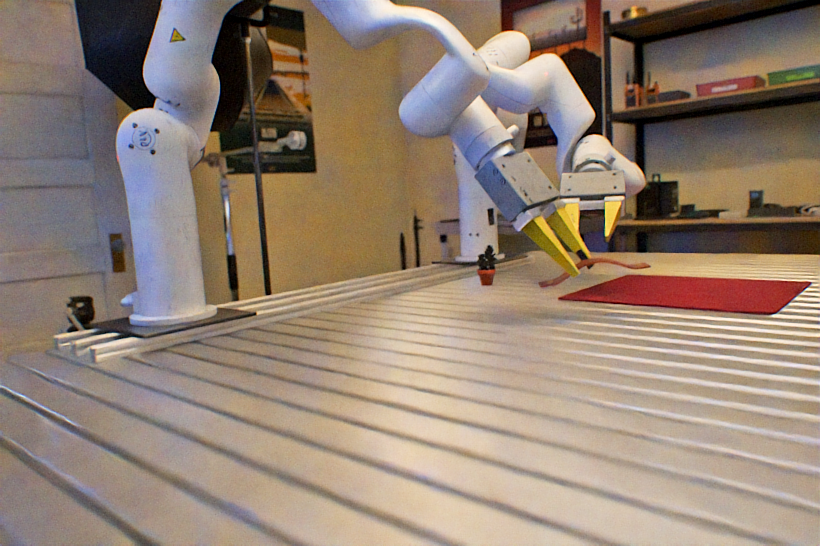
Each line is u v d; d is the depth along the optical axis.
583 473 0.393
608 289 1.087
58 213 2.414
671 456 0.410
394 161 3.991
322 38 3.522
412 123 0.858
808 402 0.493
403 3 3.922
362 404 0.554
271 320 0.977
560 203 0.916
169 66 0.852
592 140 1.170
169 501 0.388
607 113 2.694
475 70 0.816
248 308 1.019
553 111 1.178
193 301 0.904
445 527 0.338
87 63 1.786
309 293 1.206
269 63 2.042
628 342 0.720
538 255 1.795
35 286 2.382
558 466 0.405
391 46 3.935
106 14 1.731
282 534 0.345
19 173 2.319
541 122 3.344
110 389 0.652
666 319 0.831
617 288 1.092
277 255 3.345
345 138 3.675
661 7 2.842
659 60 2.878
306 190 3.474
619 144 3.061
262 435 0.493
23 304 2.361
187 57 0.859
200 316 0.896
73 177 2.427
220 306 1.053
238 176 3.151
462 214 1.515
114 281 2.537
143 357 0.792
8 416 0.581
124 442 0.495
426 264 4.068
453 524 0.341
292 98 3.379
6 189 2.308
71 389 0.682
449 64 0.821
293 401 0.575
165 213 0.870
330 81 3.576
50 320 2.418
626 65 2.988
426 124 0.856
